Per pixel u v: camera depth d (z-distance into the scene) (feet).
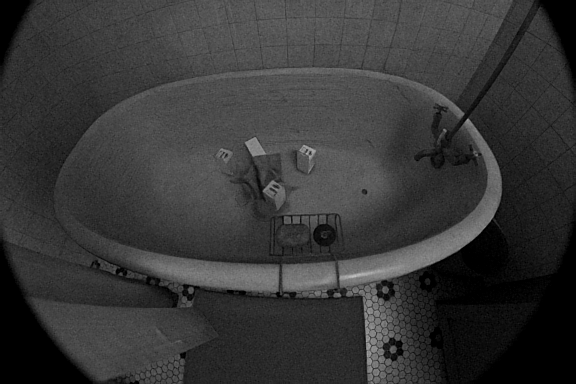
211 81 2.412
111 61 2.274
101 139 2.087
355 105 2.619
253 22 2.076
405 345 1.810
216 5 1.879
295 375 1.716
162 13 1.870
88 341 0.321
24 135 1.624
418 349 1.741
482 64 2.198
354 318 2.106
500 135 2.041
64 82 2.221
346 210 2.558
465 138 1.655
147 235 2.179
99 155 2.049
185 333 0.756
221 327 2.113
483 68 2.194
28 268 0.353
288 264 1.057
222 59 2.461
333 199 2.675
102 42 2.013
